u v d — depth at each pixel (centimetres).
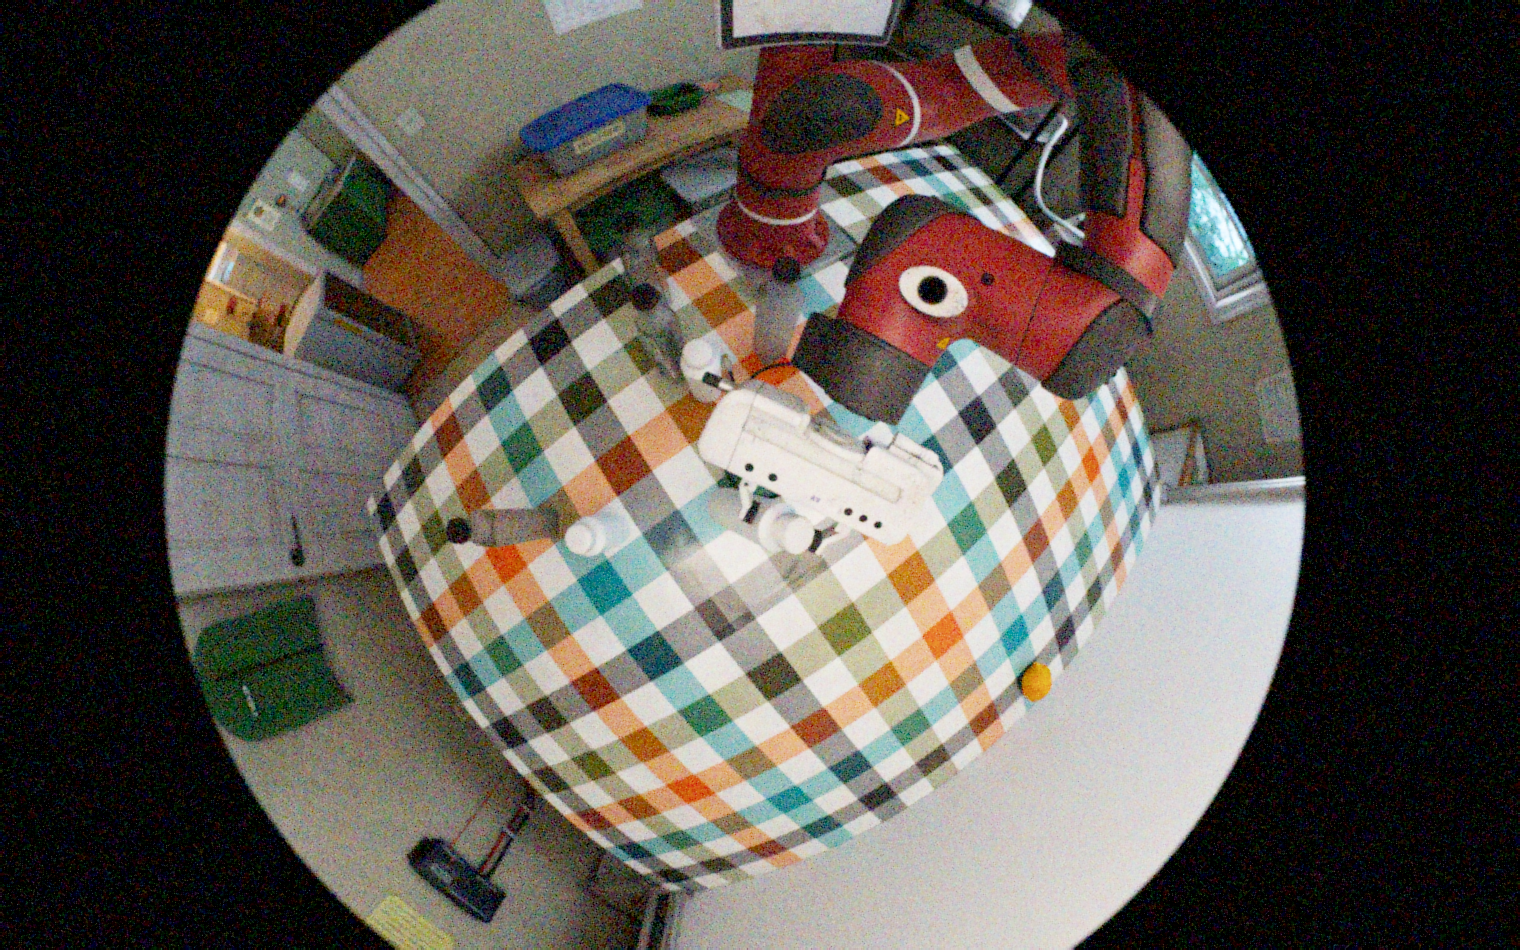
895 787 51.9
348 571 68.9
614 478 54.3
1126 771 17.5
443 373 145.2
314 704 30.9
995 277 14.3
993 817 34.3
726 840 51.6
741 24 11.0
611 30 35.9
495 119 50.5
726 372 54.9
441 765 66.4
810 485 29.0
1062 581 53.3
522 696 53.0
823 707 52.9
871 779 52.1
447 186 62.5
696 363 39.6
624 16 31.0
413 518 54.2
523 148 70.0
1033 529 53.8
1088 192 6.9
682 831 51.7
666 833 51.7
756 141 28.8
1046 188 74.4
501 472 54.5
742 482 31.1
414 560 53.9
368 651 68.0
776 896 42.1
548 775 52.2
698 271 55.6
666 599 53.7
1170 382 67.2
